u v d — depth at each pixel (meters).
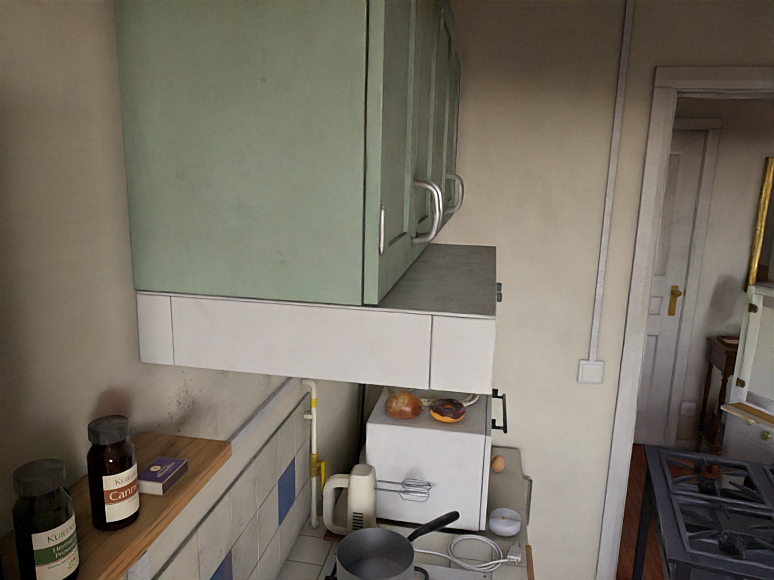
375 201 0.664
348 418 2.012
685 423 3.842
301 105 0.656
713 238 3.579
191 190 0.701
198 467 0.693
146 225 0.722
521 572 1.387
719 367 3.516
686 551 1.614
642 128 1.797
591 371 1.968
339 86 0.644
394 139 0.775
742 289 3.609
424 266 0.974
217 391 0.999
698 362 3.747
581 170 1.855
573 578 2.151
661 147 1.784
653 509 2.041
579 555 2.128
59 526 0.480
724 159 3.478
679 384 3.782
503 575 1.375
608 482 2.034
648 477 2.234
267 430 1.248
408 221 0.901
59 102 0.598
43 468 0.482
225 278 0.717
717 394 3.766
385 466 1.564
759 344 2.780
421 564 1.392
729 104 3.414
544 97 1.831
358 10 0.623
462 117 1.888
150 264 0.732
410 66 0.852
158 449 0.733
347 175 0.662
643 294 1.883
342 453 1.956
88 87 0.639
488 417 1.610
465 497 1.540
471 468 1.519
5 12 0.527
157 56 0.675
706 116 3.449
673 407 3.820
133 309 0.746
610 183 1.836
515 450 2.041
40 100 0.573
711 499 1.878
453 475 1.533
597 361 1.963
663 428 3.877
